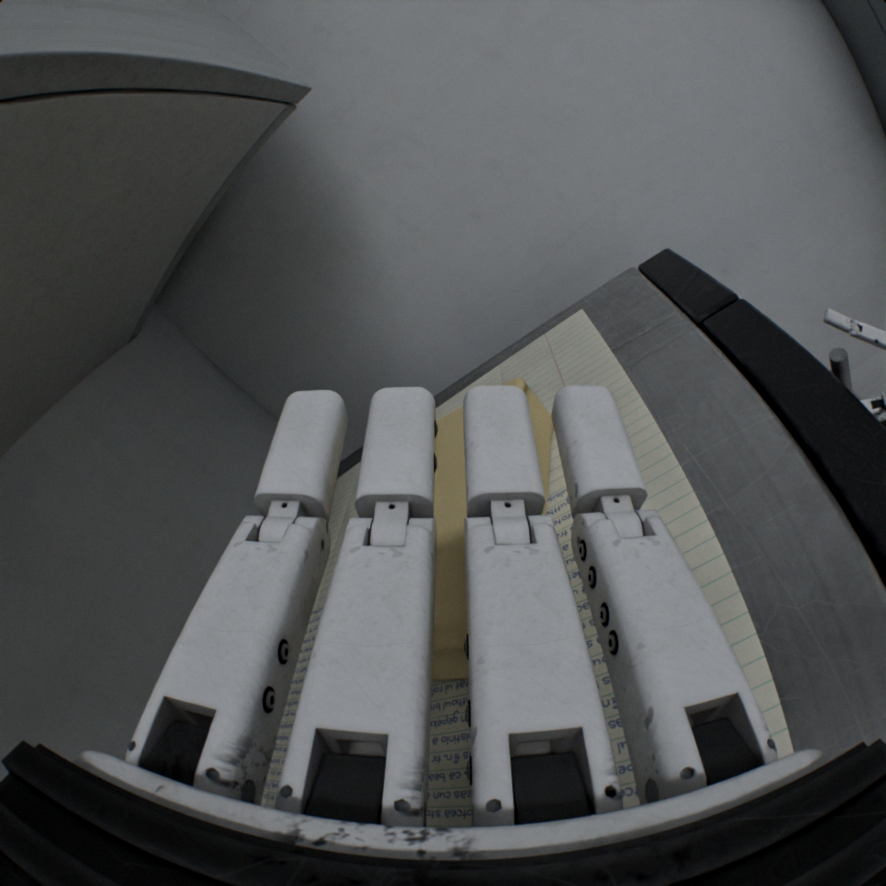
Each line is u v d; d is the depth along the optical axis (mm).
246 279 411
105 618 253
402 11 235
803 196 276
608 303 264
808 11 141
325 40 254
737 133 259
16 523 218
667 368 181
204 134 188
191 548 354
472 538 66
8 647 171
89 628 237
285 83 205
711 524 117
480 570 59
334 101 294
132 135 131
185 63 115
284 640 52
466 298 408
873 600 63
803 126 230
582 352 245
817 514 90
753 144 261
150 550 317
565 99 277
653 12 204
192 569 344
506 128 302
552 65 258
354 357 461
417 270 394
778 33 175
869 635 59
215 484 410
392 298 415
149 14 103
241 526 68
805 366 123
